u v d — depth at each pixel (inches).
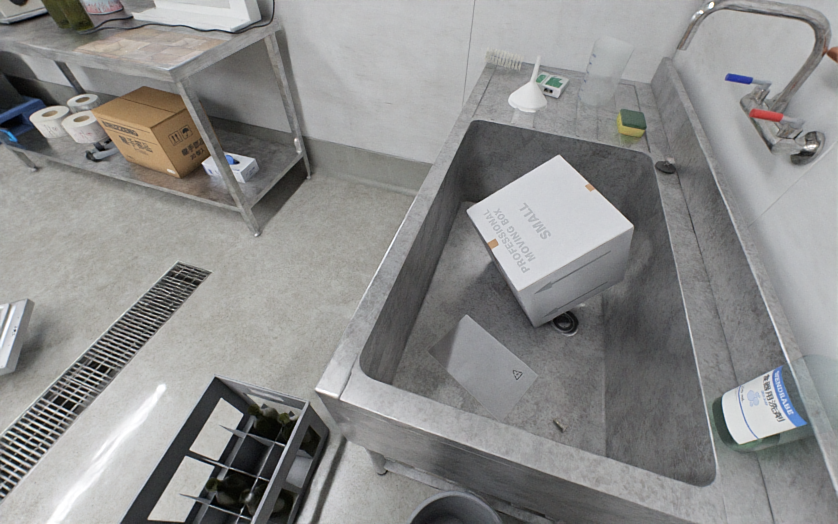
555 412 29.54
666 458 20.36
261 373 52.75
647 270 29.39
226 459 44.65
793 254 20.89
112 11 59.18
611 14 47.00
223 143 79.51
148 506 32.99
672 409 21.13
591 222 27.21
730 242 23.08
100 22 55.88
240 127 84.59
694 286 23.99
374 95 67.44
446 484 38.98
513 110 40.77
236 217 74.97
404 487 43.78
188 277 64.54
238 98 78.48
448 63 58.69
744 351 19.46
